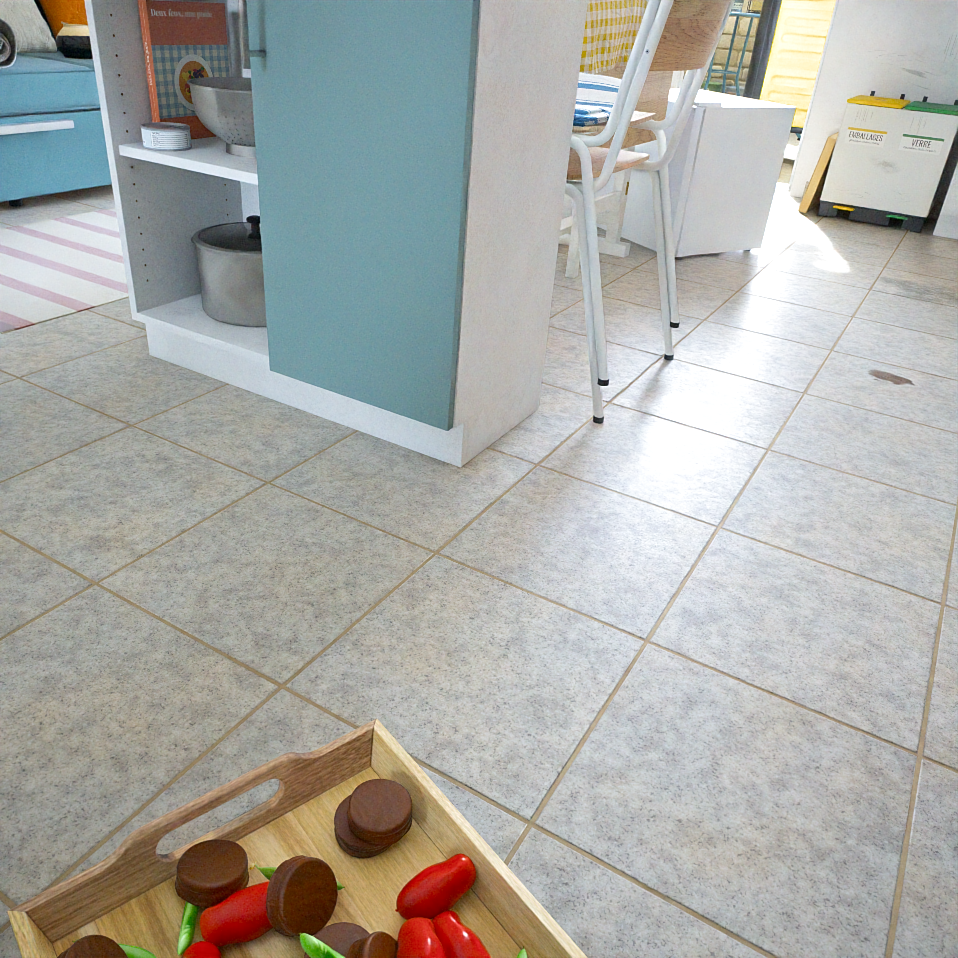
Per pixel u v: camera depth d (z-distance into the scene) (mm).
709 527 1335
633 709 978
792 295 2487
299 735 911
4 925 712
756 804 872
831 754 938
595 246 1504
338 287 1361
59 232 2531
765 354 2037
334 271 1351
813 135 3733
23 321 1888
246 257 1593
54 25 3106
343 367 1430
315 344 1442
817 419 1725
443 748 909
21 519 1228
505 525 1301
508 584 1172
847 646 1103
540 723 949
